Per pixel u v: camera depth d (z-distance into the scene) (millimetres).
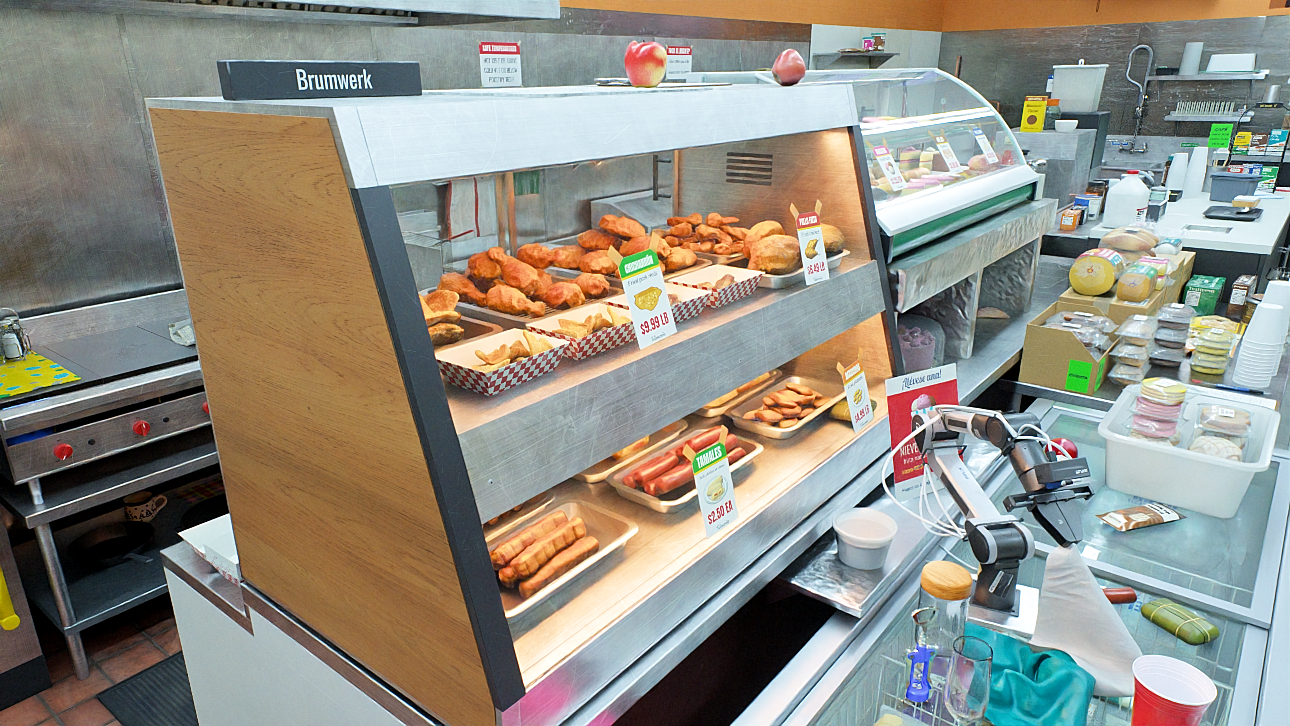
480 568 1001
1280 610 1552
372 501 1078
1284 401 4697
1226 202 4415
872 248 1864
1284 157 4902
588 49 4823
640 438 1232
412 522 1027
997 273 2999
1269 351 2538
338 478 1120
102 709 2521
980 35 8608
